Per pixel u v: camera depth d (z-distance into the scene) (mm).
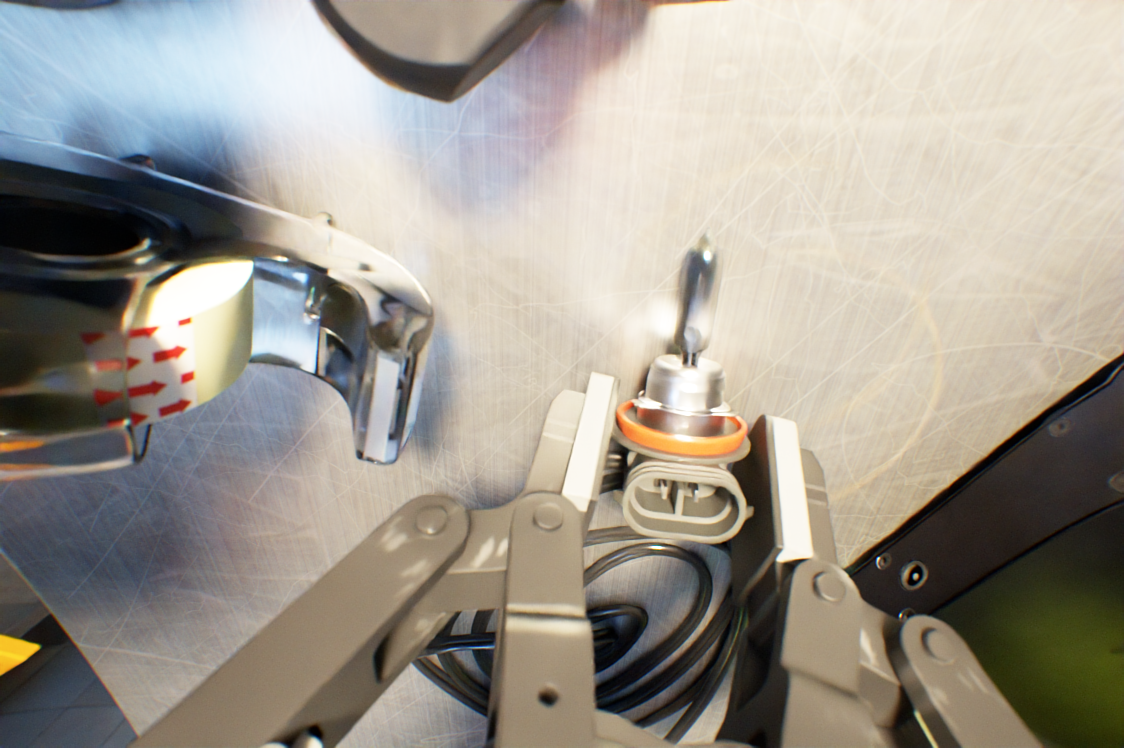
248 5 113
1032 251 125
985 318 134
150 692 262
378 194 131
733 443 129
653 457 126
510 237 133
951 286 130
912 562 158
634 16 108
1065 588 136
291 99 121
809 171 120
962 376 142
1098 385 141
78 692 1680
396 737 265
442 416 163
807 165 120
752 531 121
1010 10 104
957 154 116
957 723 88
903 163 118
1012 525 137
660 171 123
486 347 149
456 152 124
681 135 119
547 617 86
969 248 126
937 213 122
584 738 74
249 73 119
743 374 147
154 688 260
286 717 74
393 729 261
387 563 91
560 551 98
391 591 88
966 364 140
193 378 102
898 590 157
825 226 126
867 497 165
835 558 112
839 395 148
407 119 122
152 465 183
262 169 130
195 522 196
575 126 120
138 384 94
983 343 137
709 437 126
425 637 105
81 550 210
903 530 171
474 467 172
